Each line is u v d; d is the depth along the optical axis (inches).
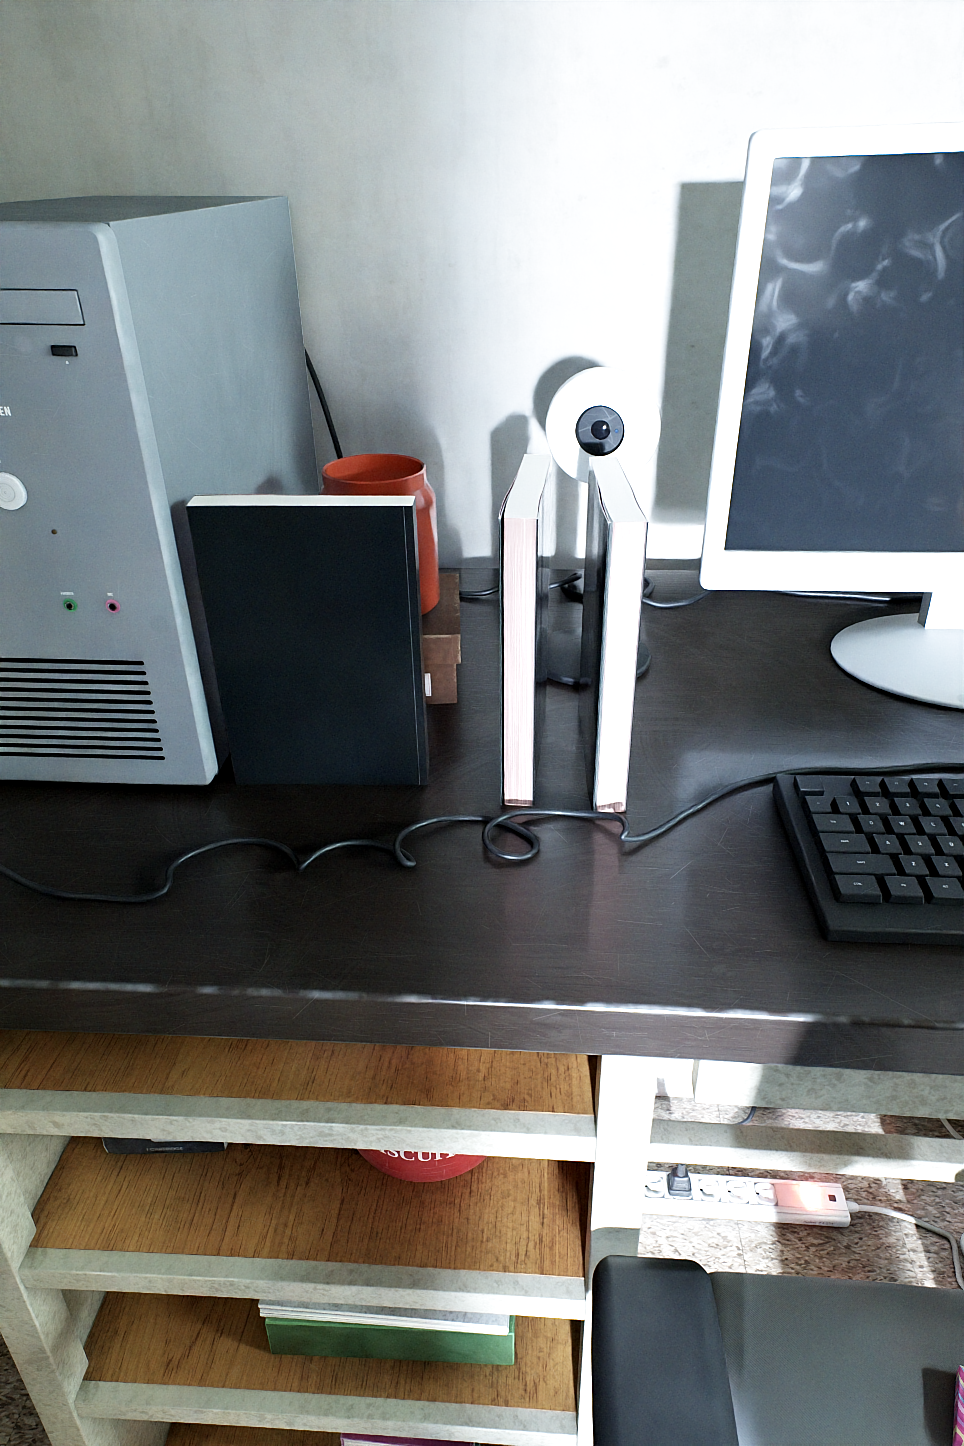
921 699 30.95
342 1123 24.79
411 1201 30.62
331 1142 25.12
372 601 24.48
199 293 25.30
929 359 27.54
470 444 41.83
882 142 24.92
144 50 35.53
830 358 27.69
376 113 35.94
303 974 21.04
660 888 23.35
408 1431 32.46
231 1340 34.46
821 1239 53.61
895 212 25.79
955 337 27.21
